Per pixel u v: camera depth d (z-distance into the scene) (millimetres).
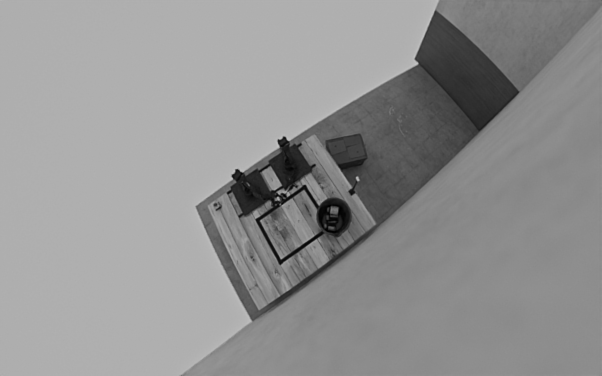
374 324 249
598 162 114
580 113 207
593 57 317
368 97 3804
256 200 2422
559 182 155
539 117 420
